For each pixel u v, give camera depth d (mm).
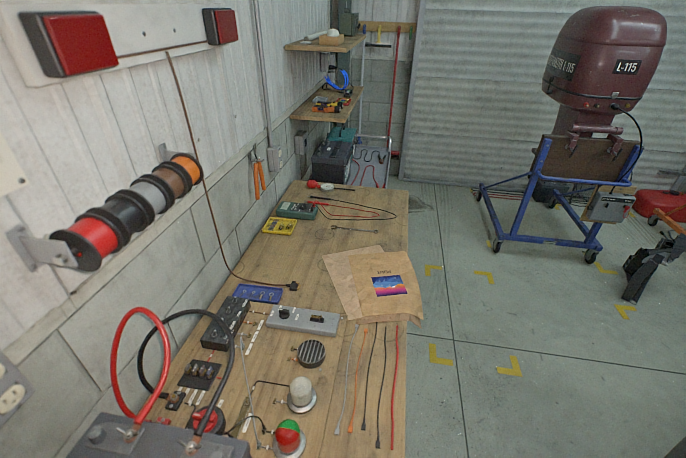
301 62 1715
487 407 1671
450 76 3176
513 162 3496
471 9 2876
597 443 1544
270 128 1334
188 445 501
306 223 1399
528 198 2396
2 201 453
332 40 1446
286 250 1245
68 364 580
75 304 580
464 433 1567
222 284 1114
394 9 3012
